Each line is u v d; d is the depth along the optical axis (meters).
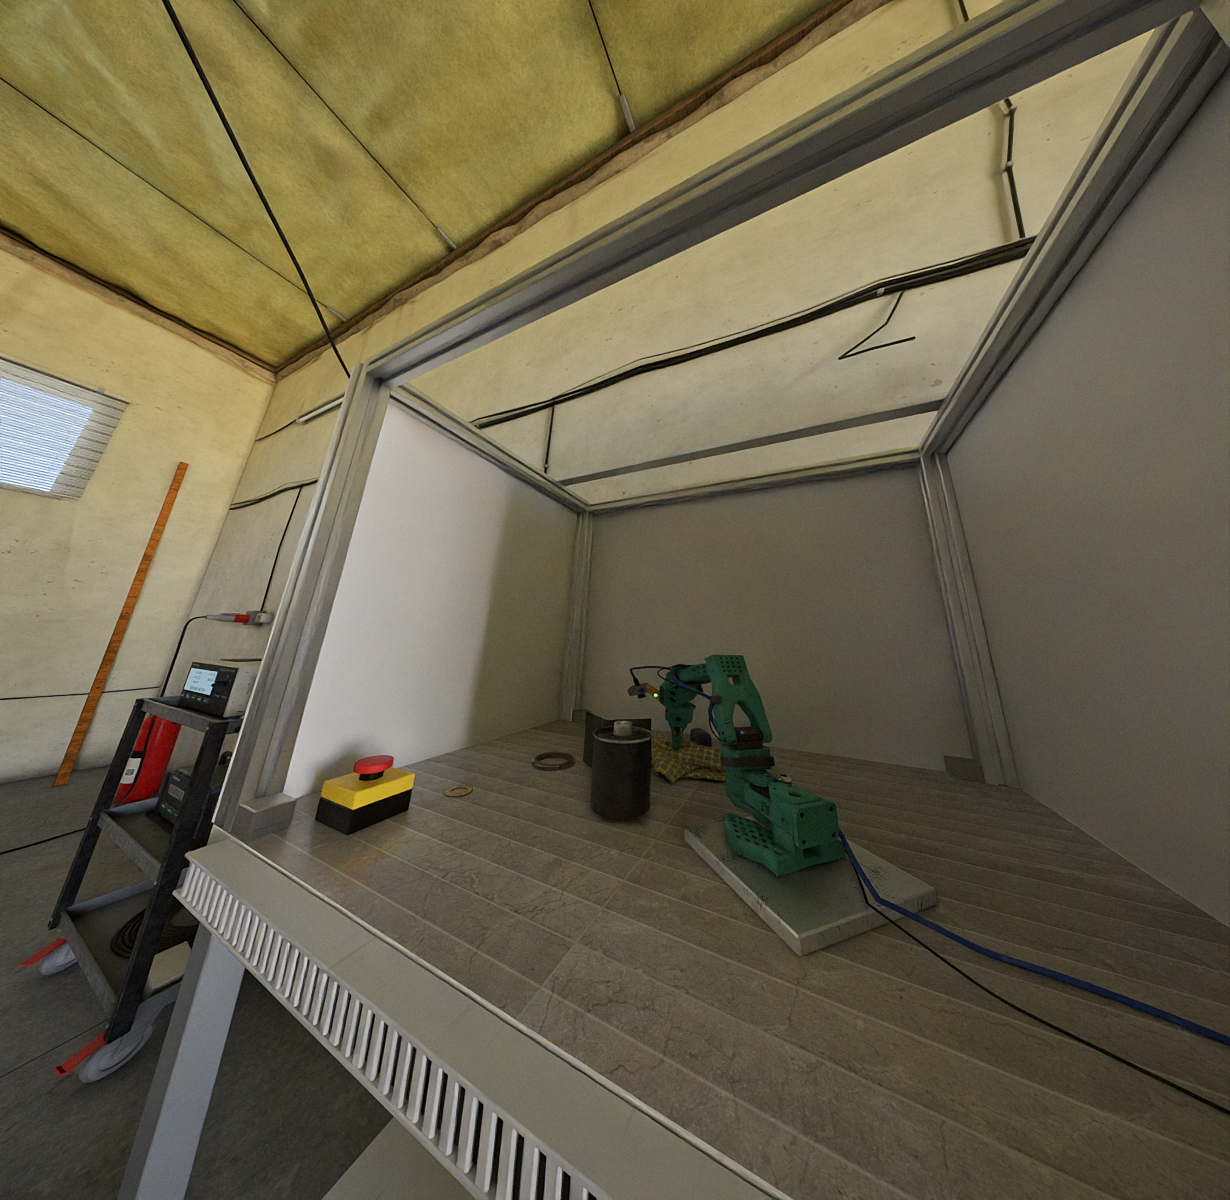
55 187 1.821
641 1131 0.157
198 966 0.355
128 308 2.464
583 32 1.355
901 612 0.711
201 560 2.685
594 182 1.708
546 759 0.631
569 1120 0.160
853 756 0.685
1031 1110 0.166
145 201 1.895
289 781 0.454
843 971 0.235
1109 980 0.234
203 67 1.429
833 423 0.678
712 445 0.776
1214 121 0.248
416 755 0.601
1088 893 0.318
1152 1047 0.194
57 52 1.407
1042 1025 0.204
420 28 1.324
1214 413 0.262
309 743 0.475
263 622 2.009
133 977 0.703
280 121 1.596
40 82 1.485
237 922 0.283
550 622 0.947
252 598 2.201
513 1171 0.157
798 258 1.104
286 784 0.451
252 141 1.635
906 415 0.649
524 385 1.551
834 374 0.957
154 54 1.402
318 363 2.809
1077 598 0.407
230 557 2.544
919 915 0.286
